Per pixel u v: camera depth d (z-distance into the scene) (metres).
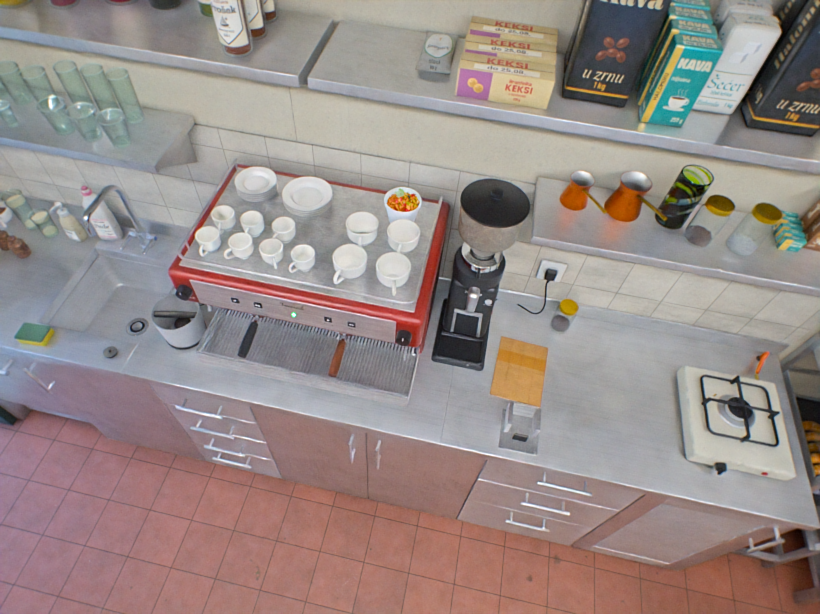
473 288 1.495
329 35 1.192
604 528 1.898
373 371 1.599
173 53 1.075
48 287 1.810
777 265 1.273
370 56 1.106
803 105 0.961
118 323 1.989
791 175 1.276
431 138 1.404
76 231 1.892
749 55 0.945
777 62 0.946
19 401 2.264
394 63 1.094
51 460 2.365
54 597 2.055
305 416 1.599
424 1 1.131
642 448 1.575
